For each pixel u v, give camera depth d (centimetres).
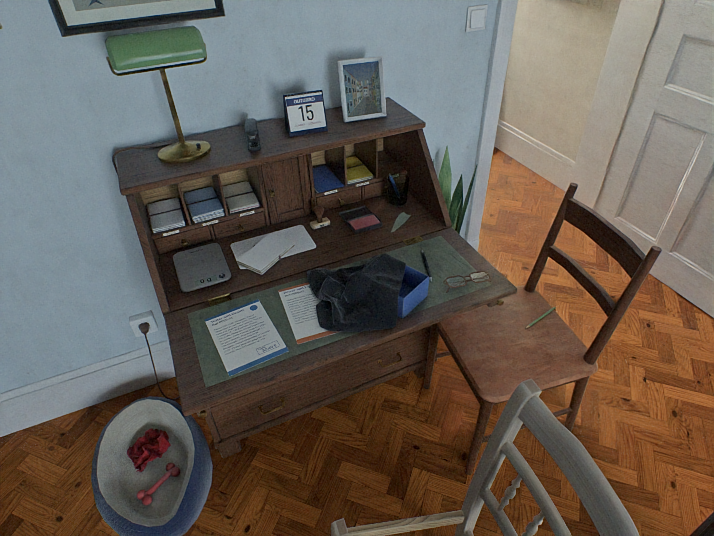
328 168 169.5
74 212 148.2
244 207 149.3
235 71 144.3
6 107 125.3
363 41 155.7
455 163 203.1
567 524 153.7
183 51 114.5
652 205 234.2
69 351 176.3
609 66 238.2
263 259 138.7
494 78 183.2
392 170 167.2
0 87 122.3
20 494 165.7
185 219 146.5
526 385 92.6
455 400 191.0
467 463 164.3
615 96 239.9
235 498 163.0
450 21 164.5
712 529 137.8
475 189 213.8
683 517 154.3
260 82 149.4
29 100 126.5
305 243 147.3
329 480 167.0
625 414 184.0
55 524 157.6
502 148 356.5
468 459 162.6
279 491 164.5
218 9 131.5
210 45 137.3
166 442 169.7
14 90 123.9
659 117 218.1
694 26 192.7
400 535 152.5
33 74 123.6
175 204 150.8
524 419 92.4
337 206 162.7
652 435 176.9
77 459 175.4
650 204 235.0
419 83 173.4
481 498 112.1
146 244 125.4
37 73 123.9
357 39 154.4
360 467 170.4
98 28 122.2
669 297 233.0
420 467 169.8
